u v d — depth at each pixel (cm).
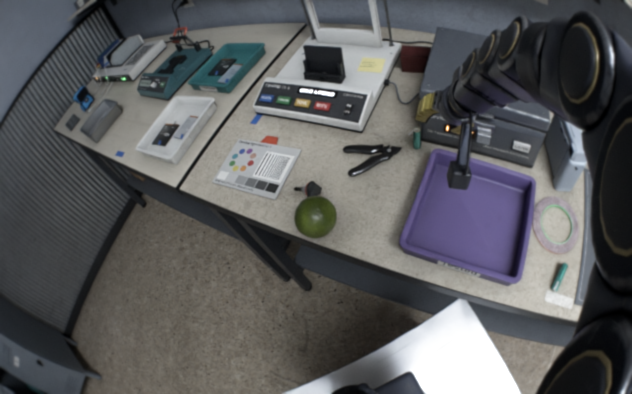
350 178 61.6
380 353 56.5
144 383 131.1
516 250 45.0
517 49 14.2
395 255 51.3
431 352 53.8
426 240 50.9
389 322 127.1
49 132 128.8
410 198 56.2
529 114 43.1
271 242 102.5
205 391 125.2
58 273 148.2
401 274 49.4
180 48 107.0
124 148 88.6
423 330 56.8
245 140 74.1
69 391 104.9
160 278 166.2
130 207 199.7
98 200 174.3
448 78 51.2
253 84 87.5
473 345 51.9
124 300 163.3
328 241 55.7
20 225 117.2
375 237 53.9
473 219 50.4
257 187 65.6
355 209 57.8
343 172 62.8
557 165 47.2
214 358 134.4
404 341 56.6
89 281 173.3
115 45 129.8
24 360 75.4
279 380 123.1
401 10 82.5
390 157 62.0
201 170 73.0
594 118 6.4
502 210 49.6
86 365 141.1
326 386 55.2
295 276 125.4
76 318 161.8
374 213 56.4
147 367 136.6
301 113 70.4
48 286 139.8
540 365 92.7
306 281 136.9
